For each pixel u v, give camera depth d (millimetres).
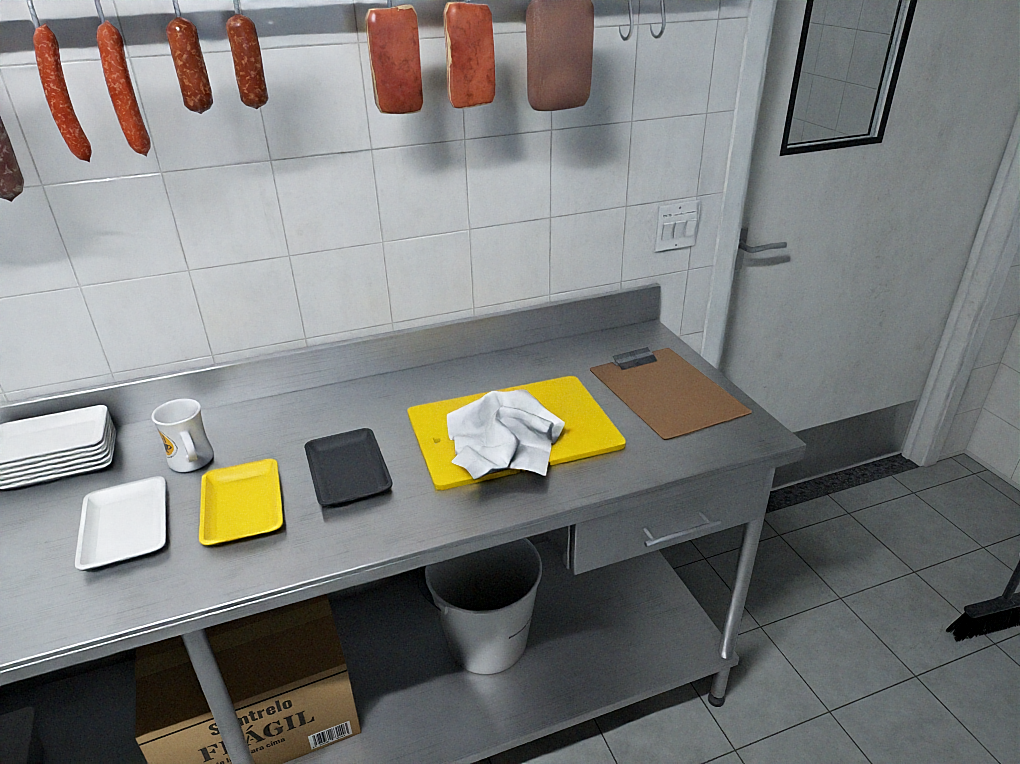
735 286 2133
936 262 2390
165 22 1255
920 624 2189
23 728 1602
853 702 1978
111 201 1364
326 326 1645
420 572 2142
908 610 2234
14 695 1809
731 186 1833
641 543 1463
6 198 1180
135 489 1375
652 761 1846
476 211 1634
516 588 1937
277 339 1619
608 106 1621
